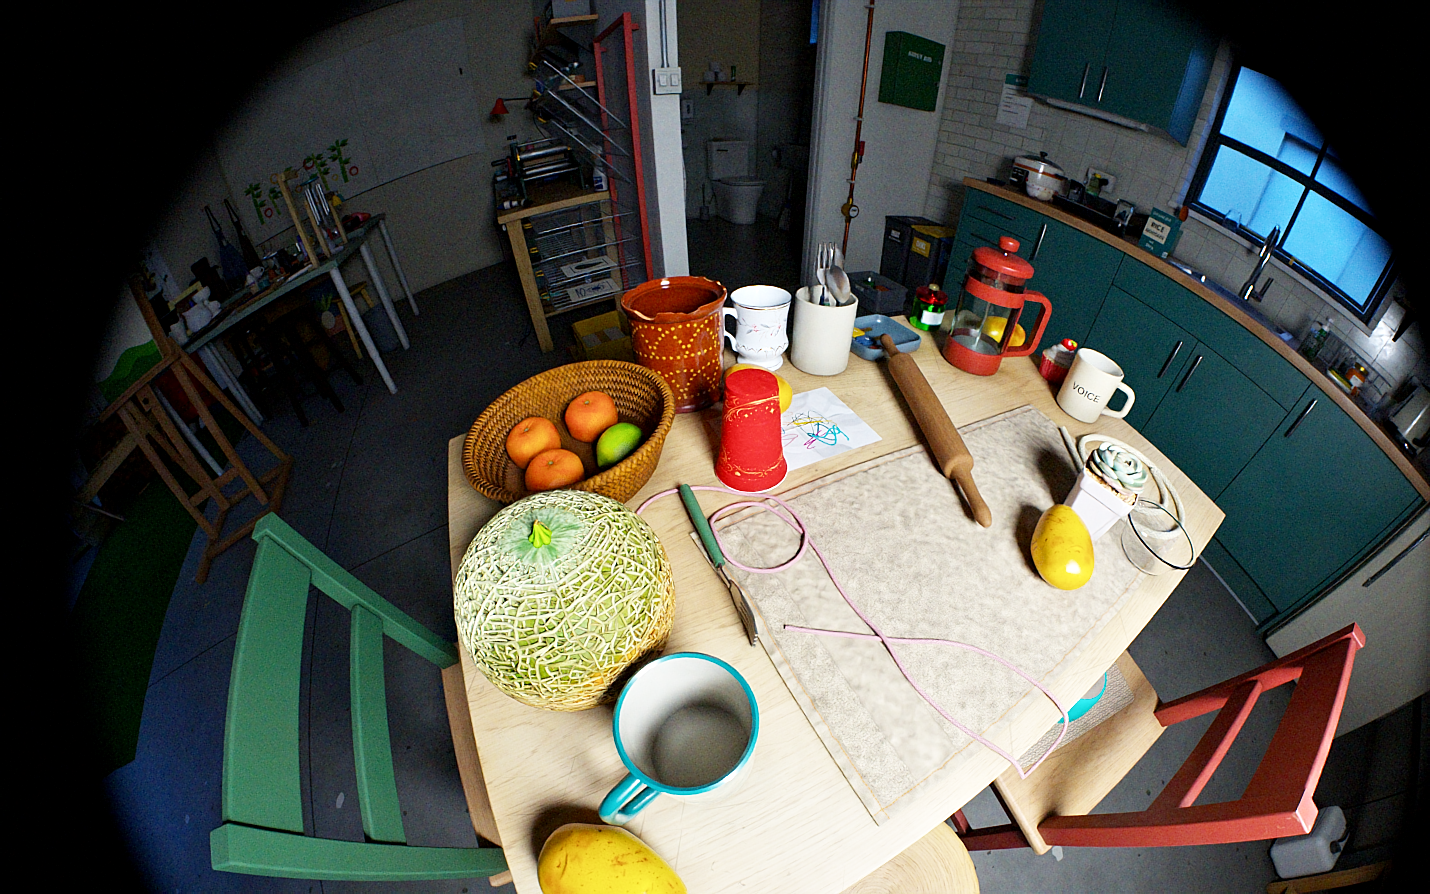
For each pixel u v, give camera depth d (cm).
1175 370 119.5
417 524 137.4
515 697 24.7
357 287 202.0
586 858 21.4
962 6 126.9
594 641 23.8
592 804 27.8
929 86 160.1
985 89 155.0
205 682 90.6
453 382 195.3
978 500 42.1
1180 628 119.3
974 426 53.9
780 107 293.1
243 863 14.6
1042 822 50.3
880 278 250.0
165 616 102.5
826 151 188.3
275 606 29.1
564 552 24.5
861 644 35.5
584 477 42.6
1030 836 49.8
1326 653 28.8
